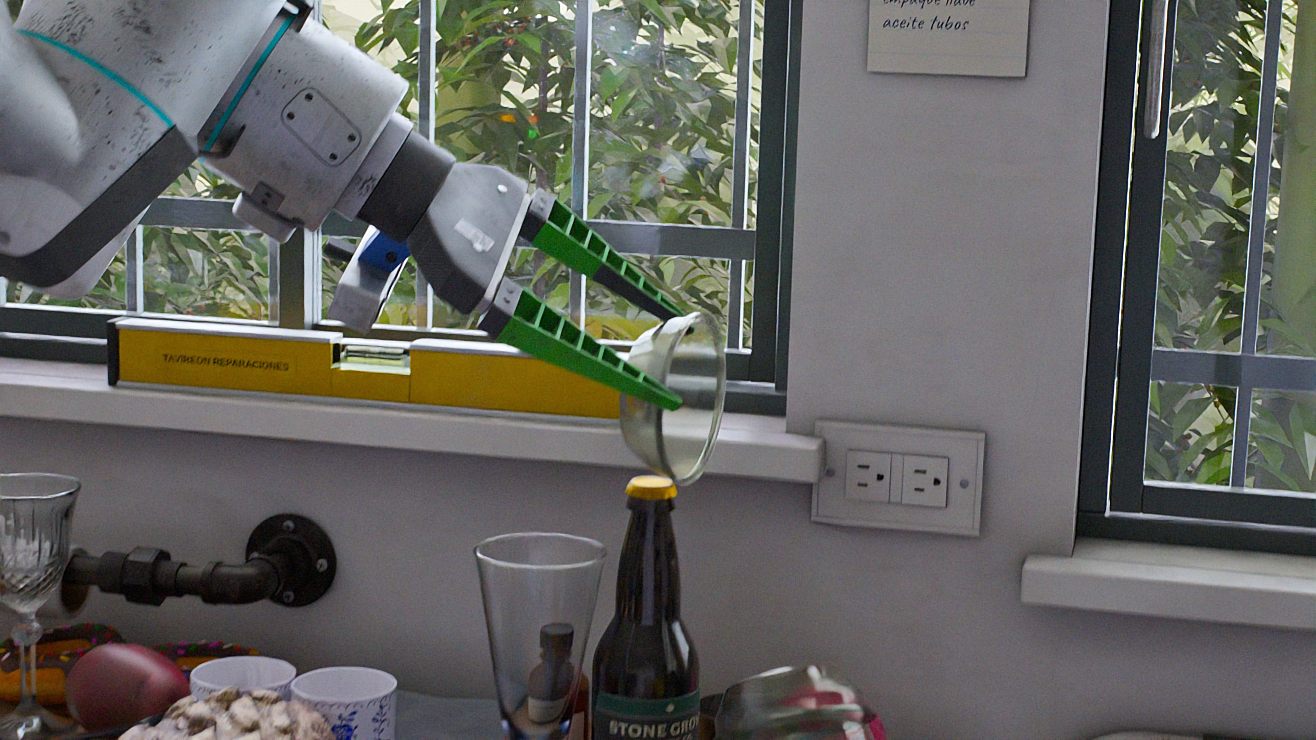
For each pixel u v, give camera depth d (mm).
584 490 1496
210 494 1569
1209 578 1371
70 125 961
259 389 1522
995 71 1377
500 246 1140
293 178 1105
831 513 1446
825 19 1403
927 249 1410
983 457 1414
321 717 1283
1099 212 1435
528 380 1470
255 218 1171
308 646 1569
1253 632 1396
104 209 976
